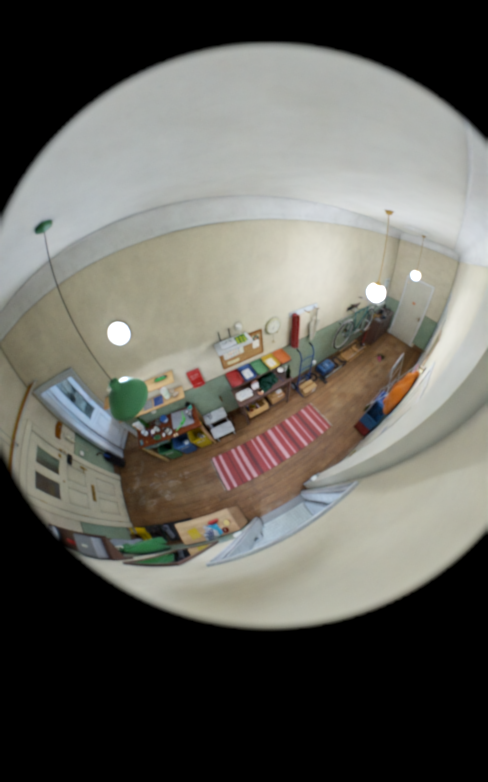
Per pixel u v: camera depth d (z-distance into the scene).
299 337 2.922
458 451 0.135
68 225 0.261
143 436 1.749
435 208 0.460
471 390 0.171
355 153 0.275
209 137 0.210
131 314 1.276
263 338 2.448
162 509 1.367
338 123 0.143
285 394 3.211
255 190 0.964
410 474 0.258
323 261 2.305
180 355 1.827
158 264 1.223
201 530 0.958
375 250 2.952
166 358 1.734
